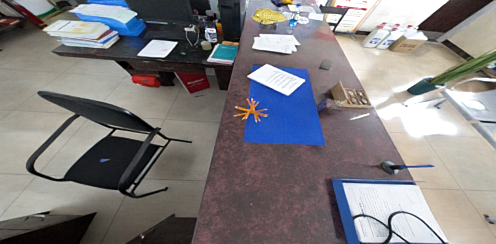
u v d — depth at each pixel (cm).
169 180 119.9
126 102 161.8
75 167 83.4
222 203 45.9
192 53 108.4
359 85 86.4
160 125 148.7
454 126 181.9
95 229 98.8
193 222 90.7
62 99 61.5
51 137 75.4
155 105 162.7
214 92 181.7
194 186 118.9
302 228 43.8
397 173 56.4
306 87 81.3
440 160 152.1
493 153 162.9
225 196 47.1
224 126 62.3
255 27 119.5
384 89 213.4
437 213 122.3
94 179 80.5
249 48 100.1
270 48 100.3
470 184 139.5
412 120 181.9
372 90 209.8
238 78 81.0
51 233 79.5
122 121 71.5
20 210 101.3
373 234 42.8
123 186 69.4
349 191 49.2
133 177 83.6
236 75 82.4
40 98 155.5
